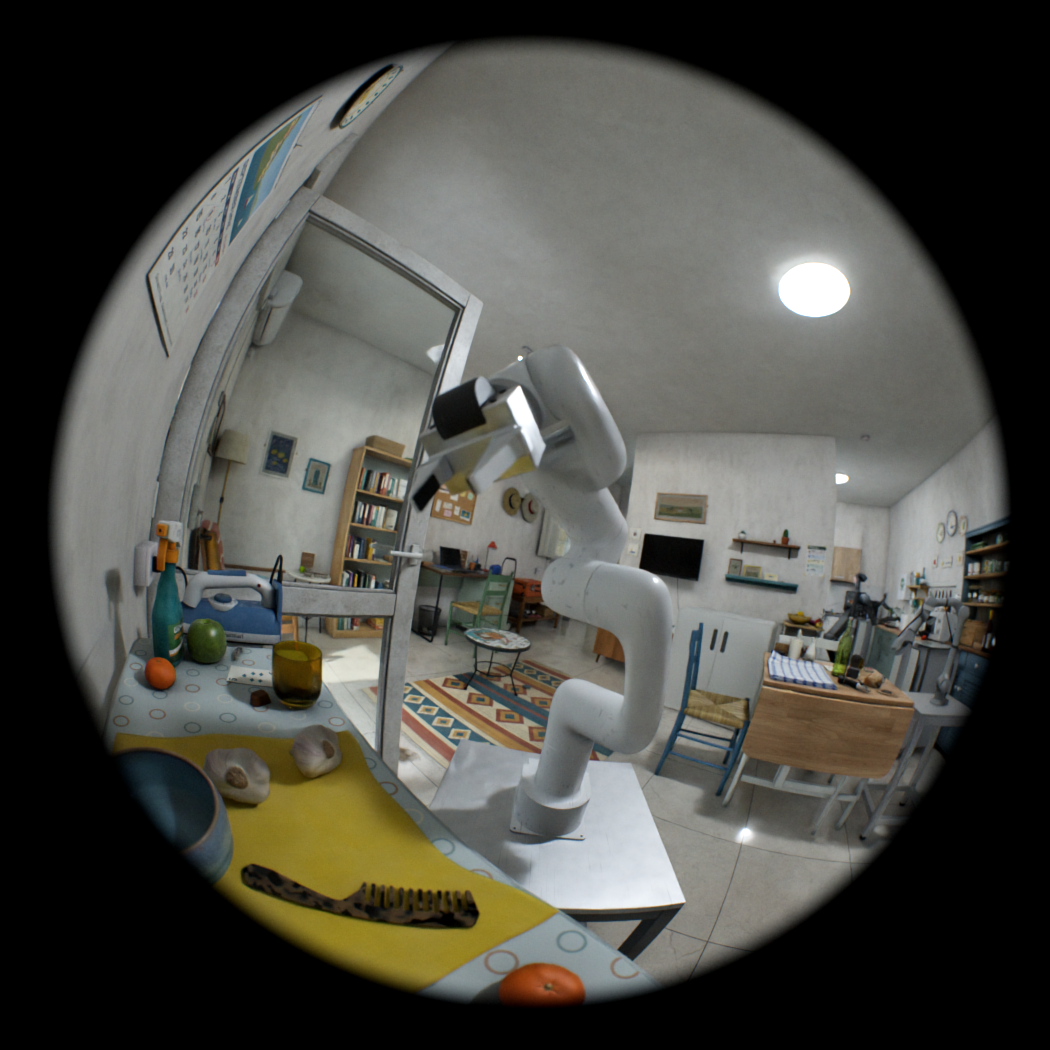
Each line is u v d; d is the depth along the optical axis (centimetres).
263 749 25.6
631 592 35.1
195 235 18.8
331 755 26.9
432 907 13.9
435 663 275.1
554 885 29.7
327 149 48.4
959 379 88.9
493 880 18.3
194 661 34.2
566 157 91.6
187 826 9.3
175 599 31.9
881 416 187.4
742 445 328.5
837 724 85.6
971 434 117.5
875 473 290.0
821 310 121.4
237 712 29.4
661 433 395.0
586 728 42.1
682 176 86.8
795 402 234.4
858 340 131.0
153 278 15.0
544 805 41.4
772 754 100.5
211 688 30.8
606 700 43.2
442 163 98.0
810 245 90.9
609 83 49.1
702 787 133.9
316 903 10.3
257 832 14.5
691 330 197.8
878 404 176.0
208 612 44.6
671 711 240.4
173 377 40.4
